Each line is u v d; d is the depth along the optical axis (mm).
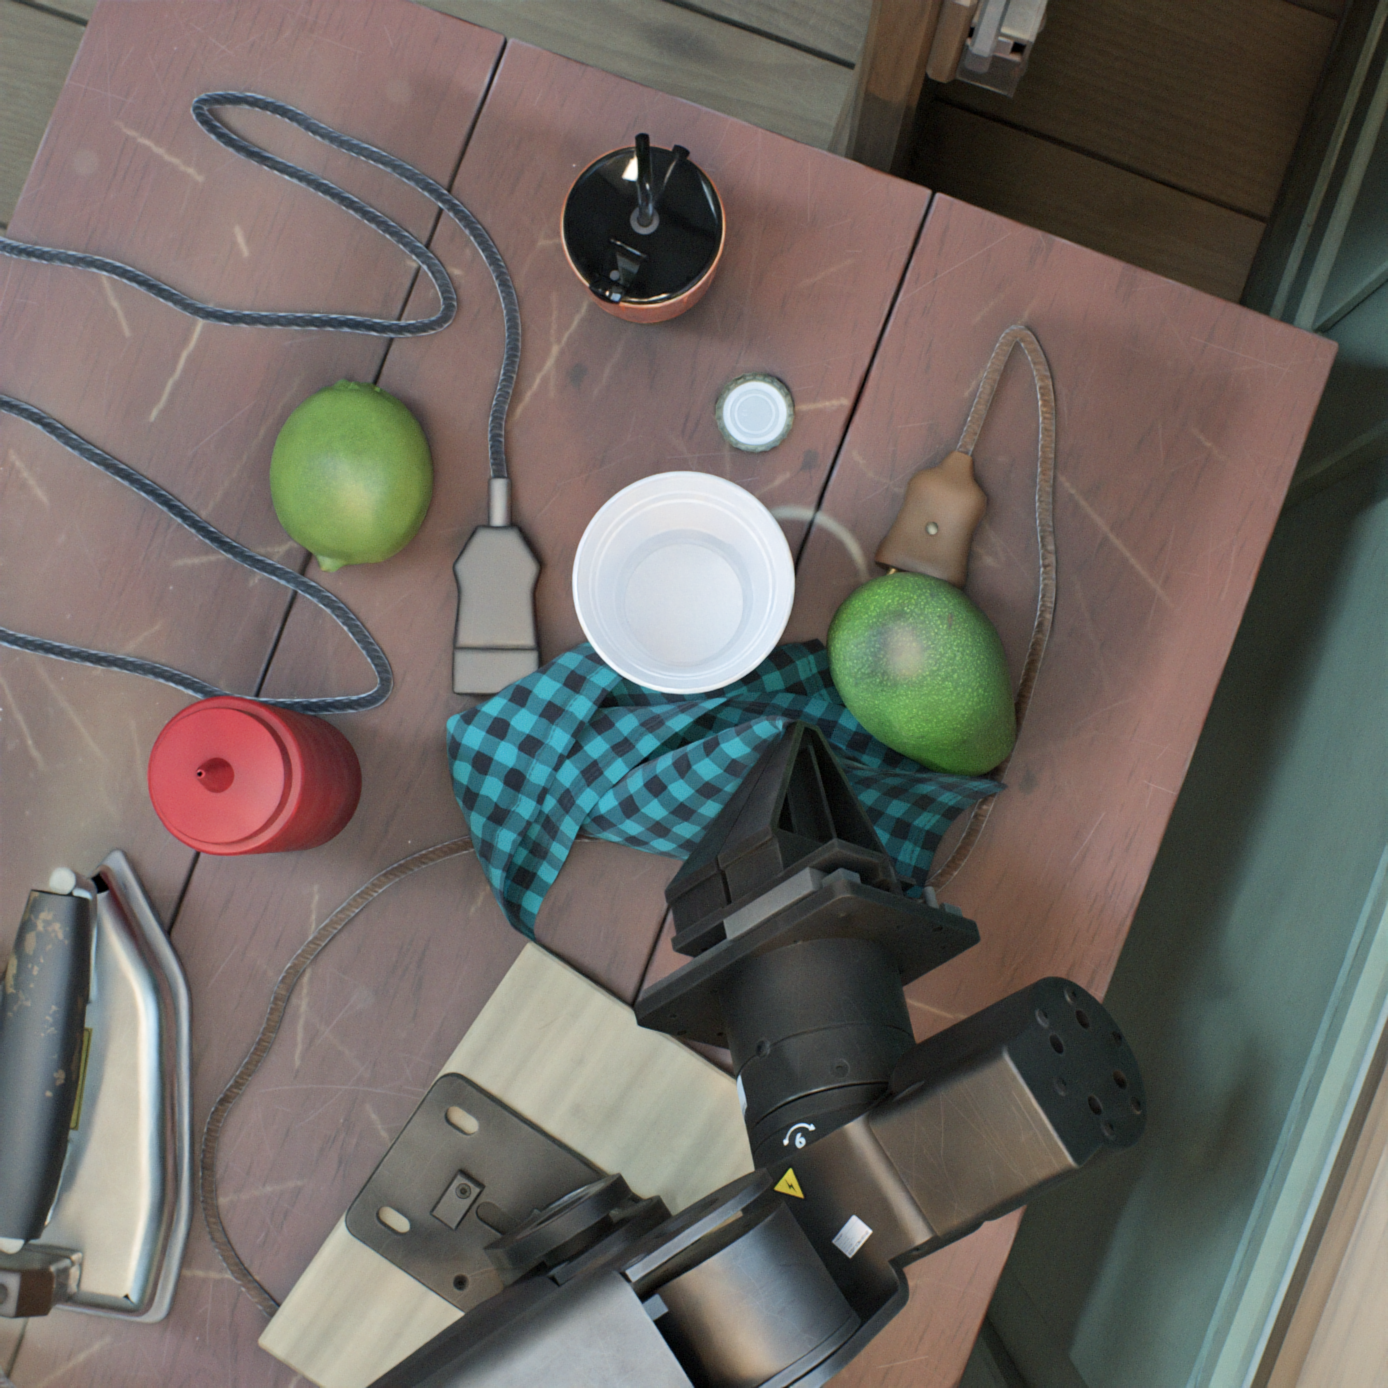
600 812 1171
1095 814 1207
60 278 1220
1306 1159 885
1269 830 1255
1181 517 1212
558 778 1181
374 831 1210
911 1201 953
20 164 1990
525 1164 1176
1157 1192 1203
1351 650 1219
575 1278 934
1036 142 1984
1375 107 1742
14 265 1220
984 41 966
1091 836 1207
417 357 1217
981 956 1206
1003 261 1217
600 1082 1187
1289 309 1784
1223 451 1213
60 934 1092
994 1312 1583
